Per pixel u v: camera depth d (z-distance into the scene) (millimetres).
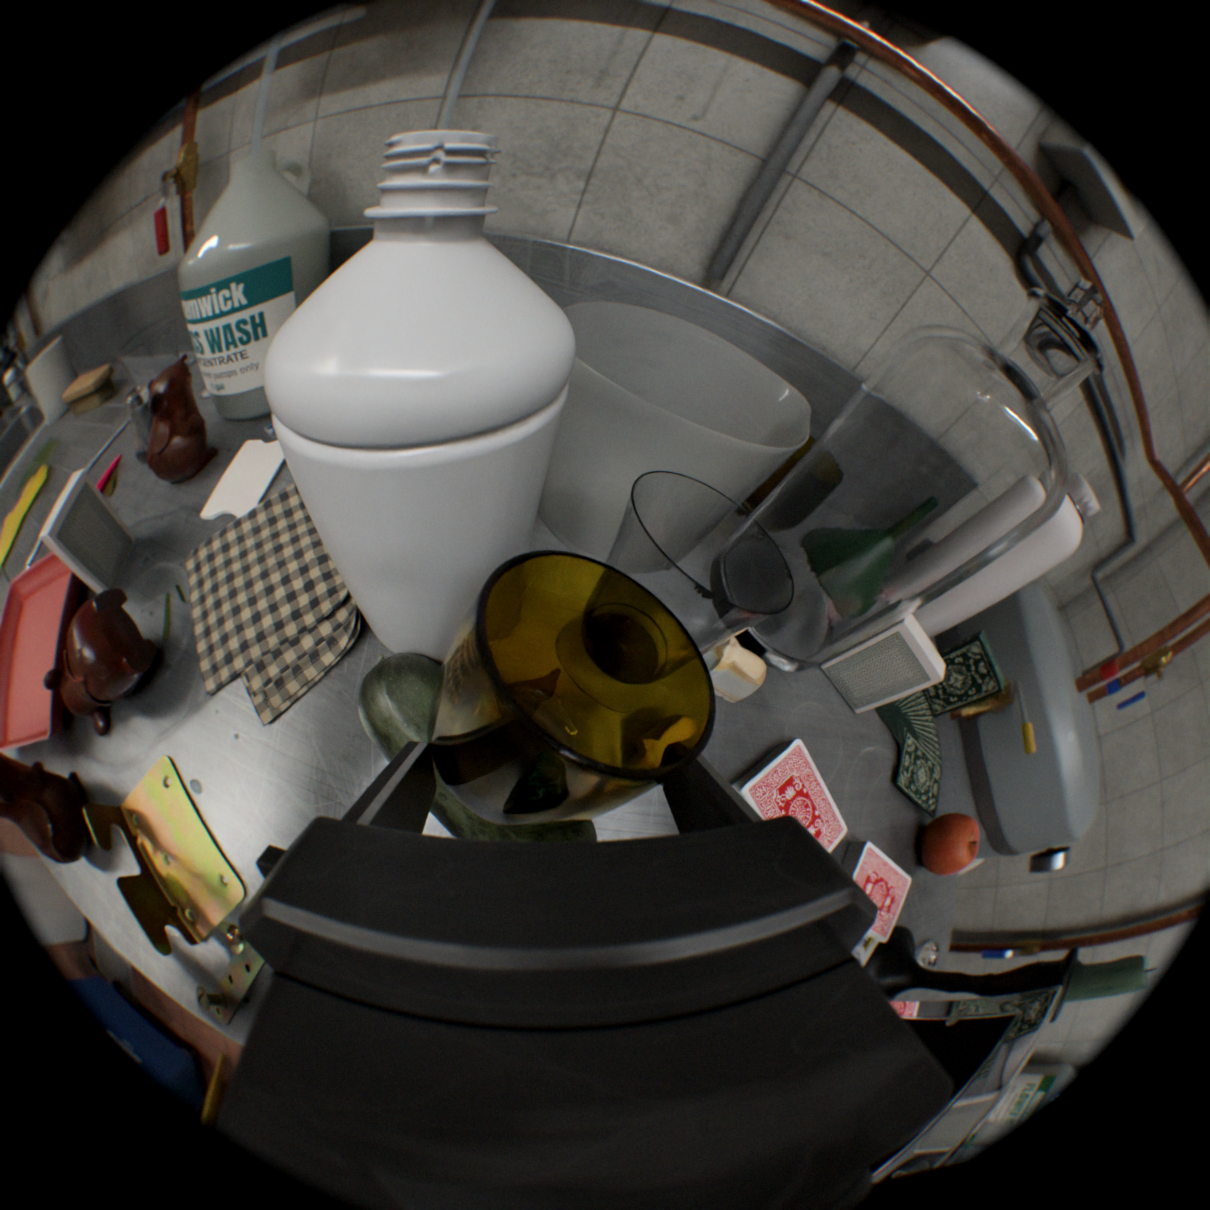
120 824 59
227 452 206
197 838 95
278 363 51
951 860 187
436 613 136
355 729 168
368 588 117
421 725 140
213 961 57
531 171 163
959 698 284
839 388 297
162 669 125
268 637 165
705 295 251
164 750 107
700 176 158
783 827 58
